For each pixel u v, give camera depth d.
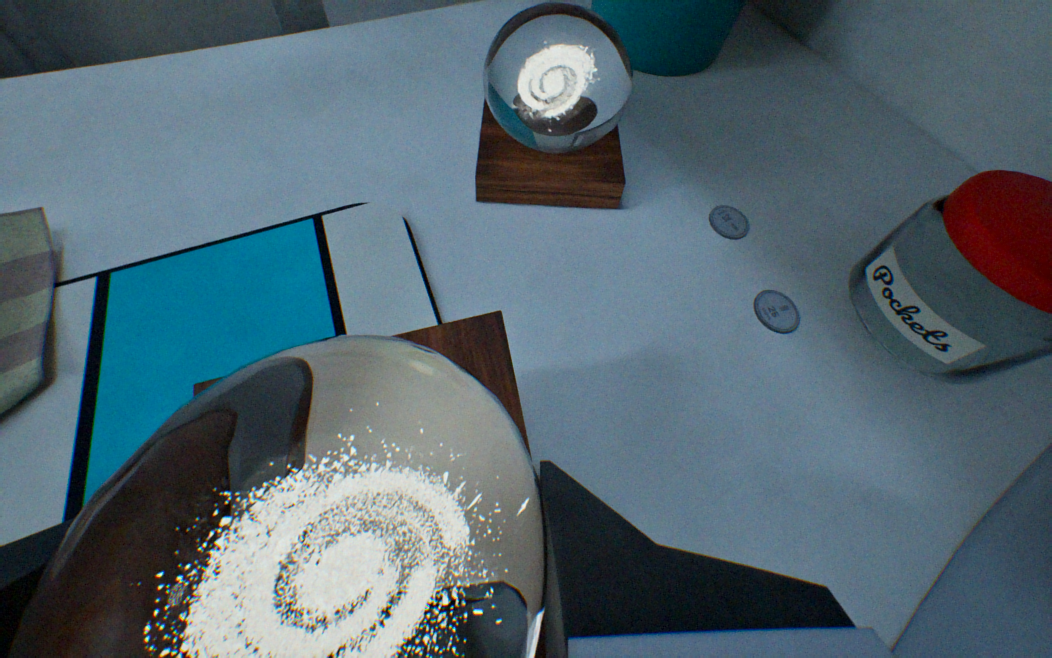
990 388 0.242
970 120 0.340
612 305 0.247
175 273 0.229
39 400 0.192
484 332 0.142
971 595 0.187
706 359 0.235
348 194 0.272
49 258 0.225
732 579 0.070
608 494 0.194
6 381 0.189
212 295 0.224
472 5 0.408
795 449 0.213
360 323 0.224
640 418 0.214
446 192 0.281
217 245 0.241
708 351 0.237
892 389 0.236
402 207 0.271
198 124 0.292
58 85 0.299
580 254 0.264
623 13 0.346
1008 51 0.312
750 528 0.193
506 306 0.241
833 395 0.230
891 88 0.379
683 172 0.312
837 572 0.188
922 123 0.367
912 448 0.220
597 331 0.238
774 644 0.058
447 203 0.276
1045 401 0.242
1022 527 0.204
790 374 0.235
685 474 0.202
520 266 0.256
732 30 0.429
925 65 0.354
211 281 0.229
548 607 0.084
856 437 0.220
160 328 0.213
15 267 0.220
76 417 0.190
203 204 0.258
